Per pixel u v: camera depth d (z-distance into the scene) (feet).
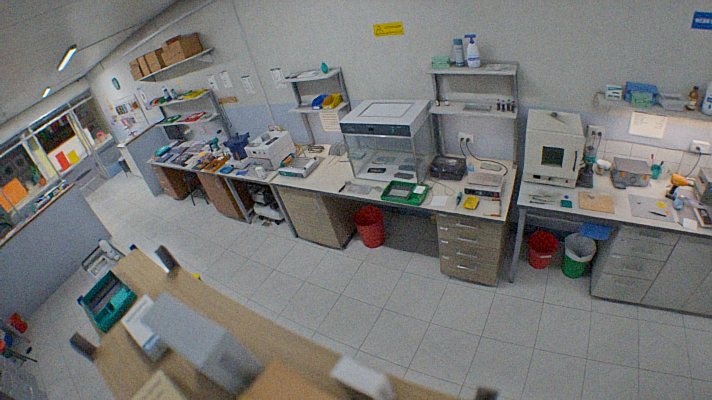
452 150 8.349
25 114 15.566
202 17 9.548
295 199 9.480
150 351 1.877
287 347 1.884
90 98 19.911
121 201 18.130
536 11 5.094
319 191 8.476
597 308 6.173
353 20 7.305
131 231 14.502
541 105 6.293
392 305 8.100
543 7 4.964
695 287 4.489
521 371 5.717
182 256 11.771
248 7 8.442
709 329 4.485
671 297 4.978
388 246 9.846
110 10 5.930
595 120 5.734
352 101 8.985
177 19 10.076
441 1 5.989
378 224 9.378
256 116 11.494
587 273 7.029
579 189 5.761
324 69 8.193
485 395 1.241
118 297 3.202
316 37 8.136
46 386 7.212
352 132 7.576
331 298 8.734
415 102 7.558
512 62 6.024
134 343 2.079
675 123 4.613
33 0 2.883
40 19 3.684
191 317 1.431
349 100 9.014
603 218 4.994
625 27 4.257
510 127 7.056
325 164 9.498
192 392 1.684
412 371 6.486
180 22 10.222
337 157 9.668
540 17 5.127
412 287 8.407
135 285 3.475
